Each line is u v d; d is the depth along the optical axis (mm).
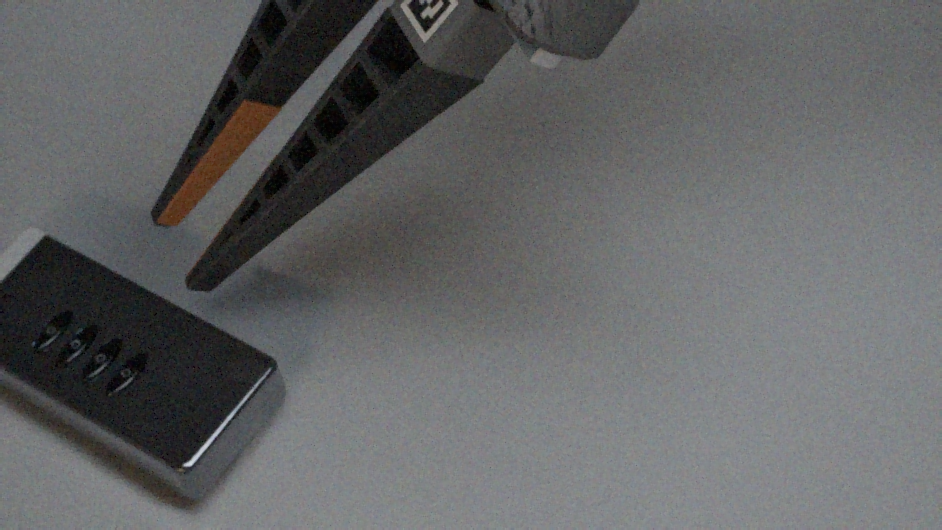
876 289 633
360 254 648
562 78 686
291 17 561
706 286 636
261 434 612
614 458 603
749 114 674
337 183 563
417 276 643
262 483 603
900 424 605
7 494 604
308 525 594
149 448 584
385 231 653
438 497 598
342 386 621
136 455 590
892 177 657
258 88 574
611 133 672
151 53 700
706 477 598
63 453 611
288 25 562
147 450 584
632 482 598
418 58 553
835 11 698
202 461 583
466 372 622
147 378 599
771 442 604
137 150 676
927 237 643
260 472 605
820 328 625
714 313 630
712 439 605
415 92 533
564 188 660
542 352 625
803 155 663
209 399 592
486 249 647
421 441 609
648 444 605
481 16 517
